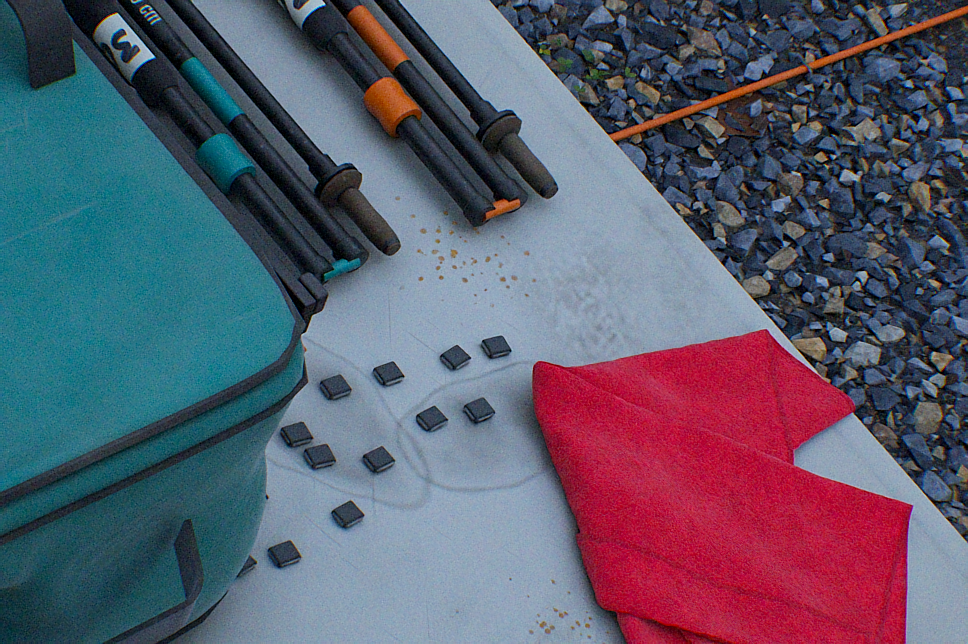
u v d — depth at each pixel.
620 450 1.515
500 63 1.724
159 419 1.187
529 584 1.464
